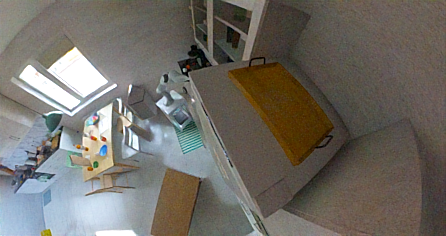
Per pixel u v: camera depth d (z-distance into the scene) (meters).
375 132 0.271
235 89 0.362
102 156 1.176
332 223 0.137
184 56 1.697
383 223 0.062
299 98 0.384
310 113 0.366
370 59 0.192
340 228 0.114
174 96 1.603
